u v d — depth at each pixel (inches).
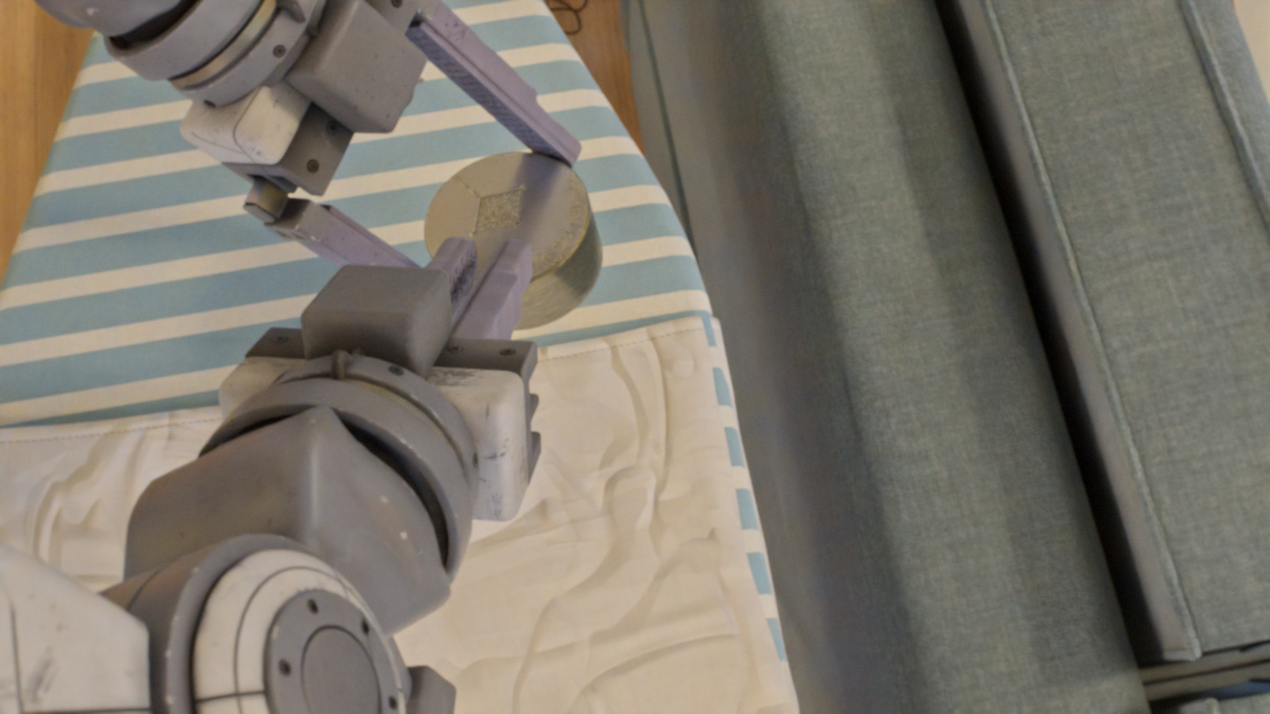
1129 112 26.07
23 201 63.15
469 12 25.10
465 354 13.37
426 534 11.04
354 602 9.46
